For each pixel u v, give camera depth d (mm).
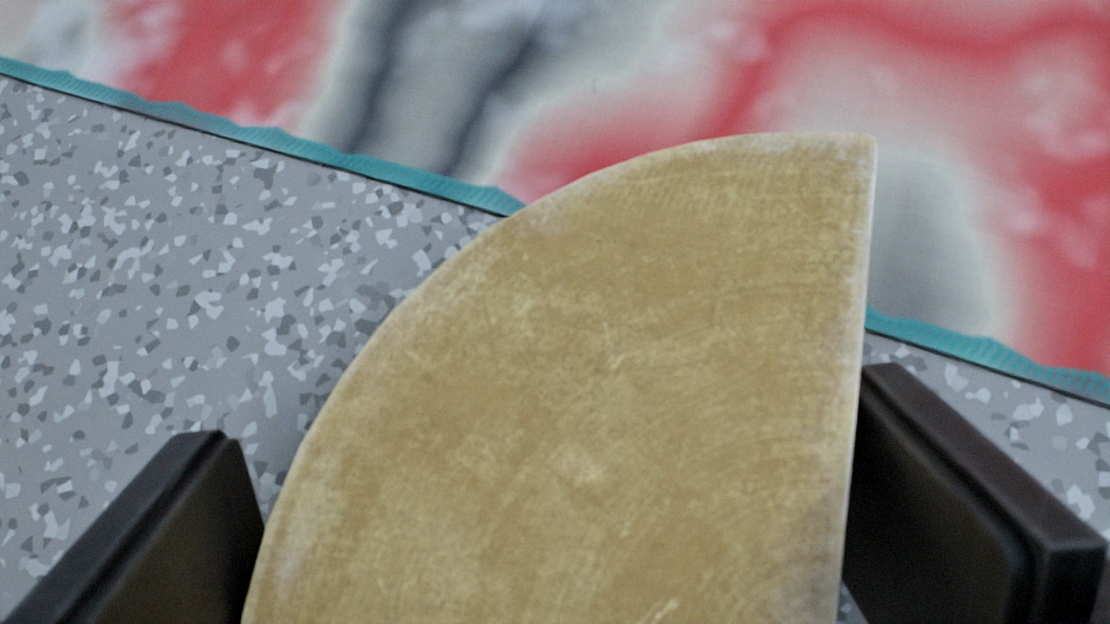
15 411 130
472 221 133
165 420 126
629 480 85
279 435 123
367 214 136
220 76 150
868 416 85
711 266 93
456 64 144
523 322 95
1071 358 112
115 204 143
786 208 95
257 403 126
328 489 91
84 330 135
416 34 148
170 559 75
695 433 86
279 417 124
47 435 128
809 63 135
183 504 78
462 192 134
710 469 84
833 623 77
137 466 124
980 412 111
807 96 133
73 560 68
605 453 87
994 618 62
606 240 97
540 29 145
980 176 124
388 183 138
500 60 143
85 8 162
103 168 147
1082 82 128
